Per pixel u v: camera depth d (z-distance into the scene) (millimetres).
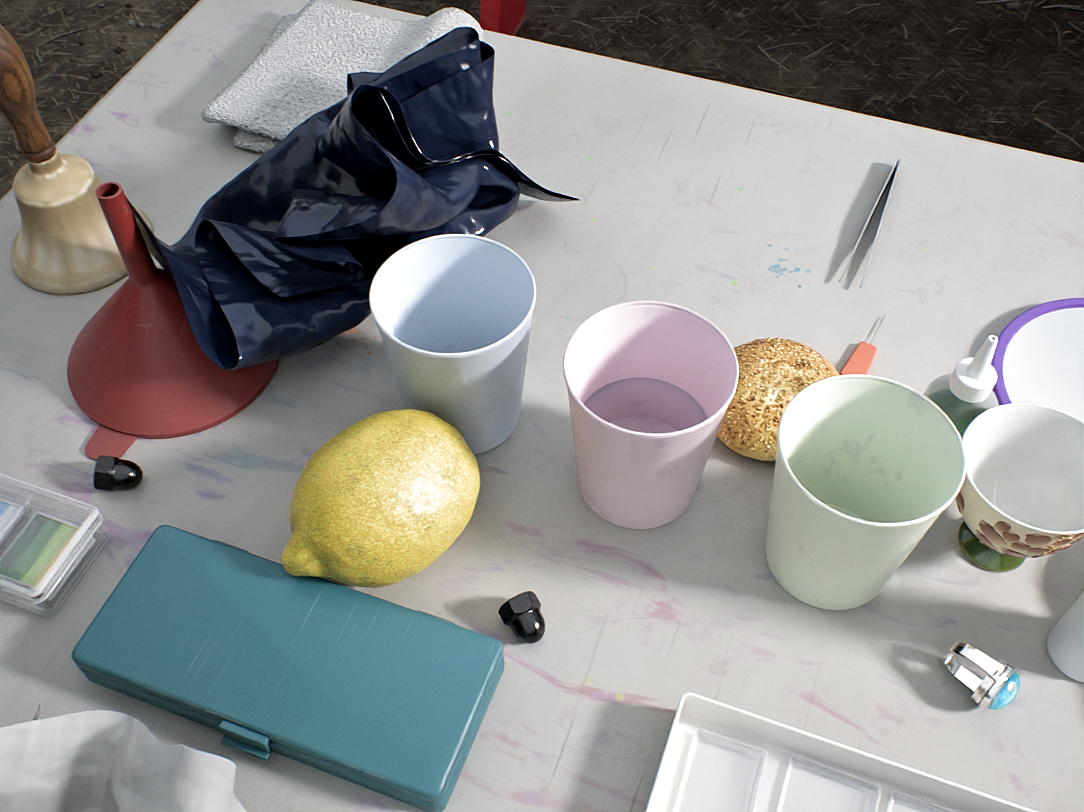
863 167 706
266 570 498
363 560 476
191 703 460
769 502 550
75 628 506
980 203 686
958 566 528
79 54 2009
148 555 503
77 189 610
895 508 517
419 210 556
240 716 456
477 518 544
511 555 531
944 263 653
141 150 713
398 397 590
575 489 554
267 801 459
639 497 511
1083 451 499
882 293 638
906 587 521
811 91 1952
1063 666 491
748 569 527
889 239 666
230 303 556
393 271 529
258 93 713
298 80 724
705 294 637
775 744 472
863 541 450
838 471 528
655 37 2050
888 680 493
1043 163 709
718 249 660
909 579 524
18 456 565
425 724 455
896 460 505
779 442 459
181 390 567
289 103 710
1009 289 641
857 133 727
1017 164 708
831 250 660
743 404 549
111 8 2099
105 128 726
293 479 557
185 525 540
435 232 609
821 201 686
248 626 481
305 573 486
